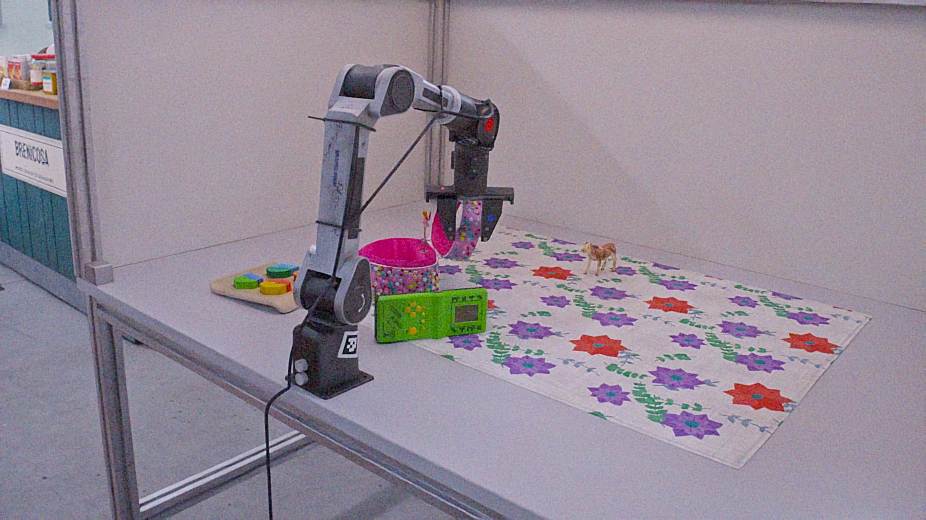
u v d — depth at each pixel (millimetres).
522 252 1710
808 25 1474
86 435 2289
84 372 2692
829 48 1457
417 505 2036
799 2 1476
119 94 1442
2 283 3522
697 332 1292
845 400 1065
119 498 1550
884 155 1429
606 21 1755
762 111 1565
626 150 1784
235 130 1657
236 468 1776
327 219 1021
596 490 841
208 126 1604
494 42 1967
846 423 1001
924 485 858
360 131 999
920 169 1392
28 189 3370
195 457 2208
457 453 906
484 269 1582
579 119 1849
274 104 1722
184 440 2294
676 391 1078
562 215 1932
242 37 1623
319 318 1038
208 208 1645
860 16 1409
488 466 882
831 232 1519
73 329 3051
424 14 2028
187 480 1718
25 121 3259
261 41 1661
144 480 2083
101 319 1447
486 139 1251
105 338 1461
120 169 1474
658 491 842
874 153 1440
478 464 885
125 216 1502
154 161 1526
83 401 2490
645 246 1971
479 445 925
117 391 1511
